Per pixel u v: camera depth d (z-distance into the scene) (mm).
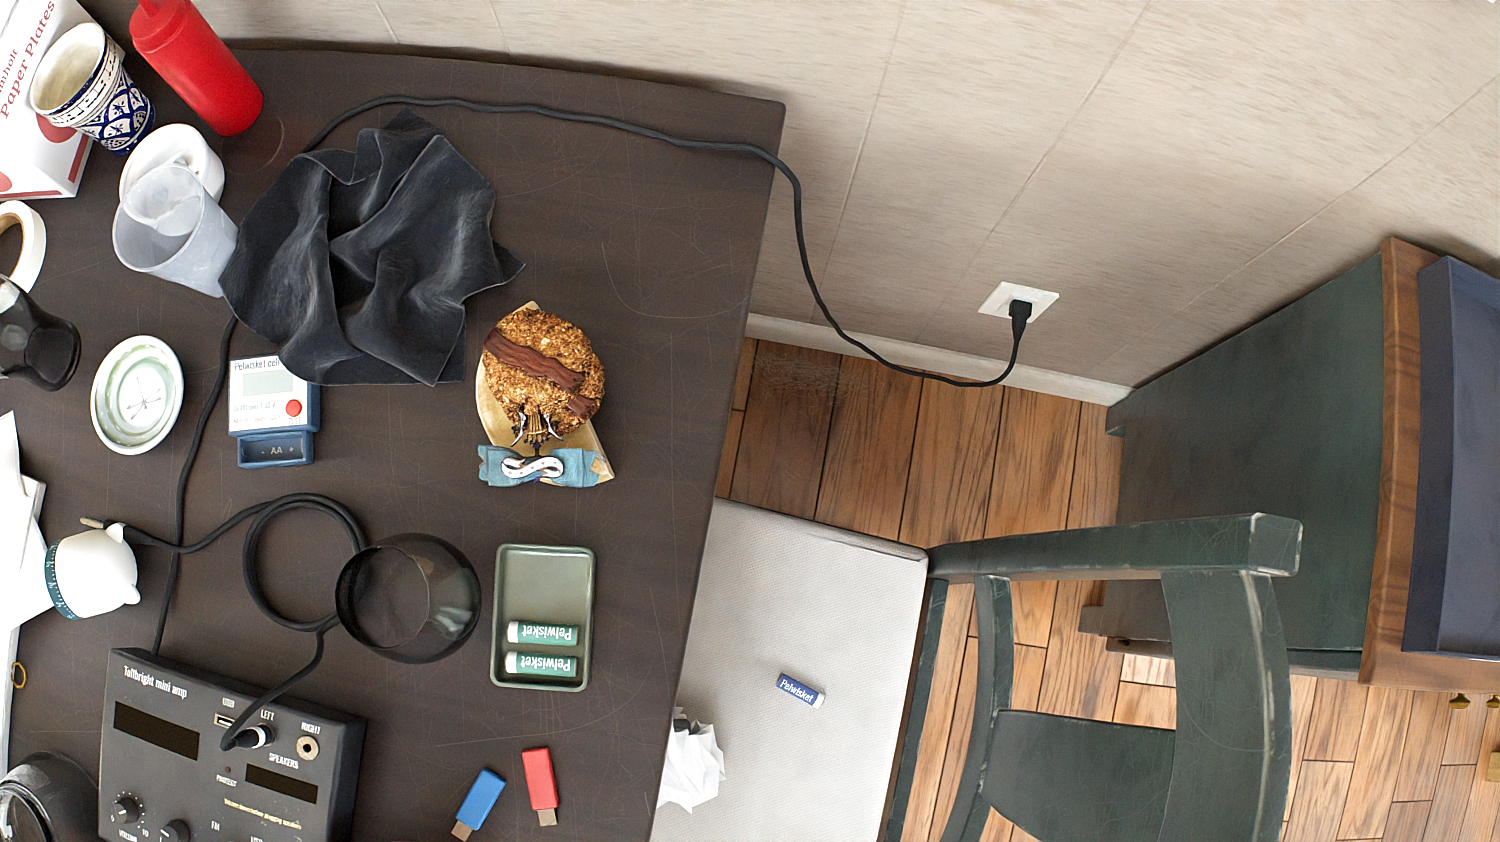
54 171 713
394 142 734
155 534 711
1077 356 1341
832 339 1458
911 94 756
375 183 748
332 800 632
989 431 1507
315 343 695
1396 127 585
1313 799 1411
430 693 695
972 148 824
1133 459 1356
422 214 747
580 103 766
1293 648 843
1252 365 1020
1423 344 702
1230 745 524
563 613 702
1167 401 1262
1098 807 648
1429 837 1389
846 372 1521
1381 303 753
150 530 712
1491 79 467
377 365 730
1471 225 668
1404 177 647
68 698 689
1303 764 1421
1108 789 644
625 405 728
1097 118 723
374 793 683
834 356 1524
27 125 650
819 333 1449
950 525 1485
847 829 967
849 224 1050
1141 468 1319
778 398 1514
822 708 986
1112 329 1200
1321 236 801
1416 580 666
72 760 680
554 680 694
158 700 640
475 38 777
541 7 716
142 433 714
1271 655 500
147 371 723
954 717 1440
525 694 695
